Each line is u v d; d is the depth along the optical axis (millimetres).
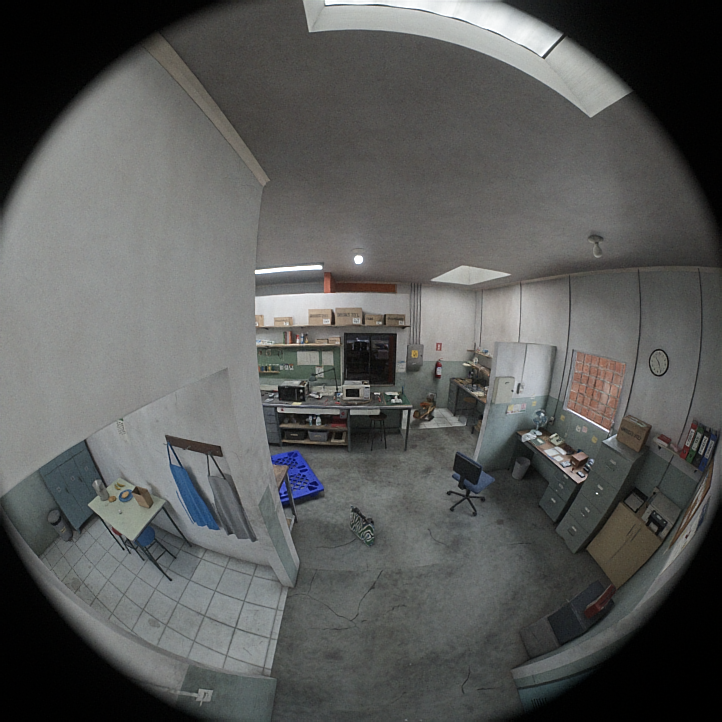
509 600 889
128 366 353
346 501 2592
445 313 5180
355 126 585
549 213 939
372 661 592
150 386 433
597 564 670
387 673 463
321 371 4203
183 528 1442
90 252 185
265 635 739
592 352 1800
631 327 1128
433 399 5108
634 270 928
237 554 1480
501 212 1176
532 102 207
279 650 621
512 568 1238
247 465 994
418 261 3000
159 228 383
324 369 4197
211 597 947
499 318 4124
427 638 759
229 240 780
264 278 4168
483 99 302
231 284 860
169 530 1488
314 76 288
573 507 1325
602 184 381
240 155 644
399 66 240
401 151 751
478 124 449
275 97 362
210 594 975
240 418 974
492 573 1270
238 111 382
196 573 1143
